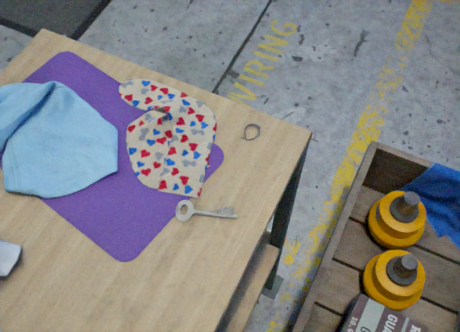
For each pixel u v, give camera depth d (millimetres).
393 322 1137
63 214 741
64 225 734
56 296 681
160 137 800
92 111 817
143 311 670
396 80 1839
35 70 883
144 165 778
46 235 726
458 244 1364
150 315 667
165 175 765
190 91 855
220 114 830
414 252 1357
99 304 675
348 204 1214
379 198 1440
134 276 694
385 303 1223
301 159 837
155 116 816
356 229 1393
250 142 802
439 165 1260
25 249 716
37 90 795
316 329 1259
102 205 747
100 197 754
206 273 695
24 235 726
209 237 721
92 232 726
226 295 679
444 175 1255
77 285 688
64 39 919
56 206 747
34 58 897
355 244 1371
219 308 670
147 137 795
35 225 734
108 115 830
